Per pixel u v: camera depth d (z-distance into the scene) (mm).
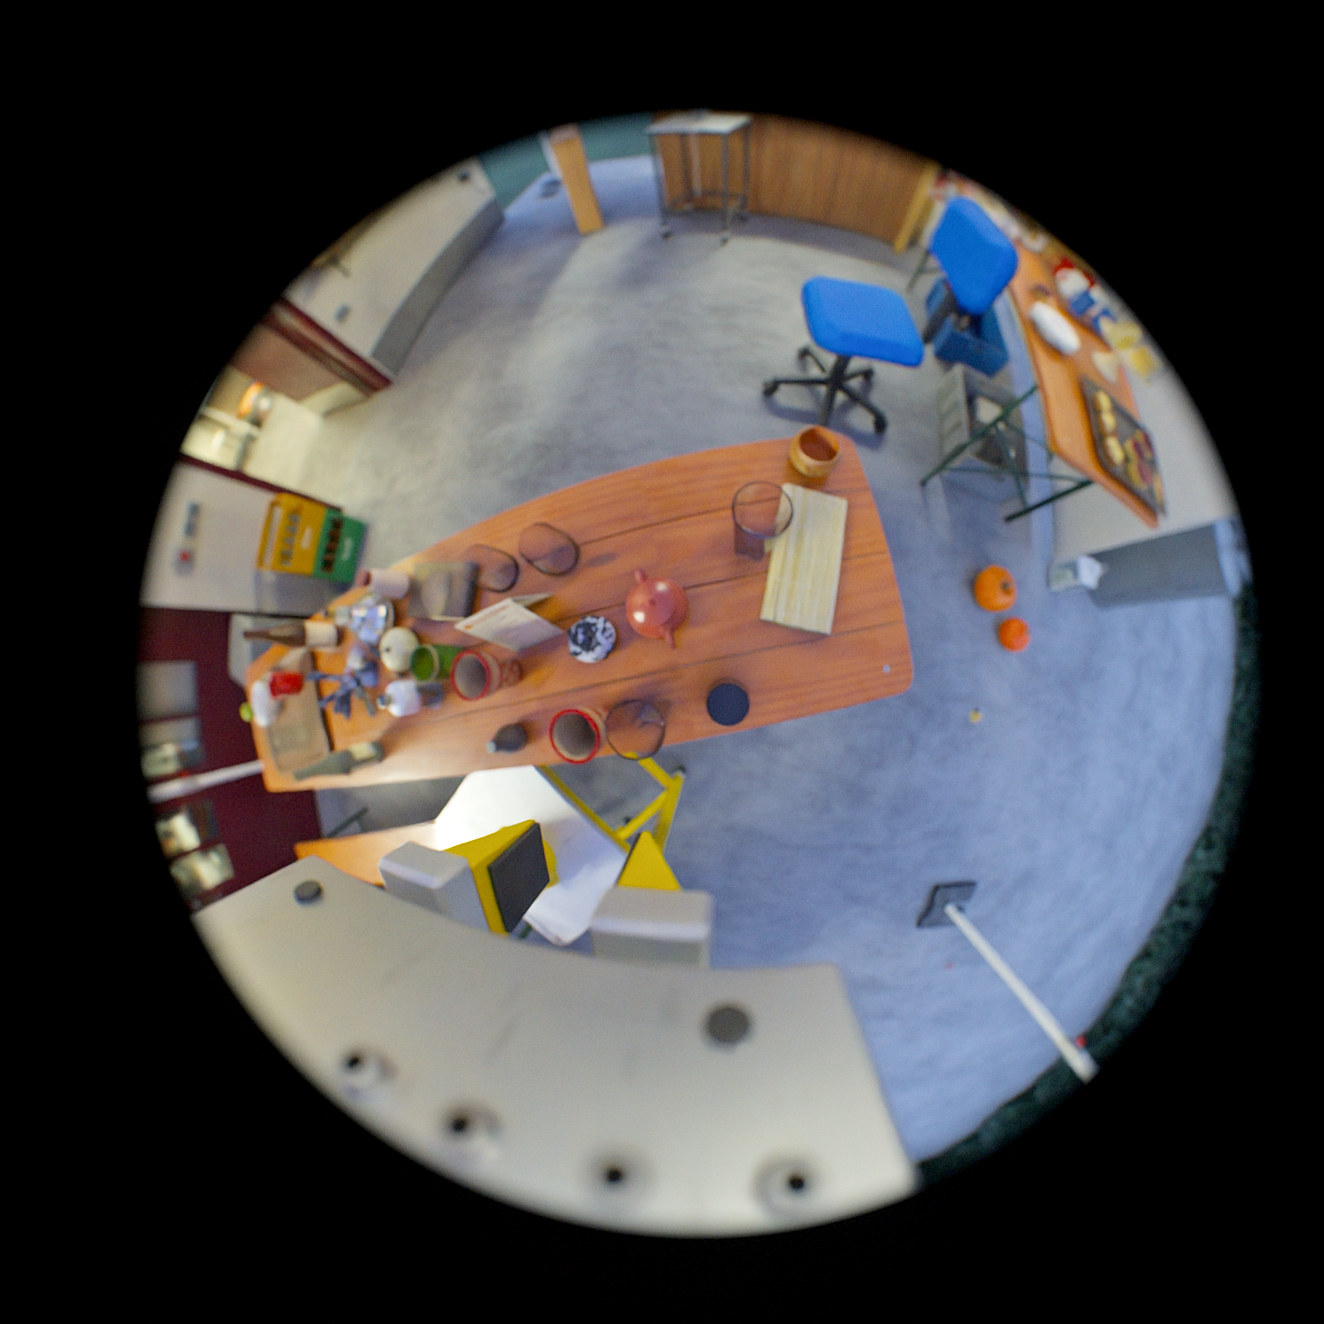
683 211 1120
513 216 1163
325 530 1115
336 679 510
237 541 746
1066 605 1176
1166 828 1157
